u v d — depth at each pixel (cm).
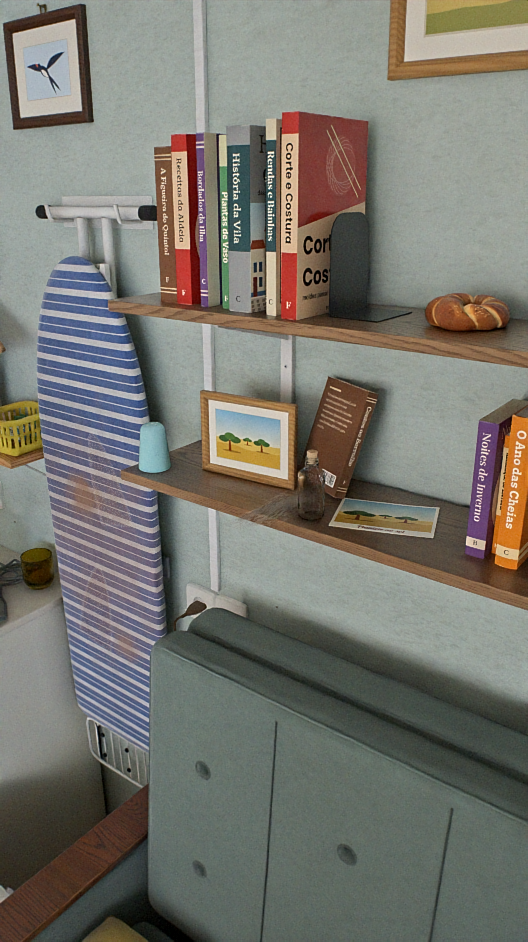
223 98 118.8
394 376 114.4
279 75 111.4
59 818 194.6
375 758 103.3
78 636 177.7
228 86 117.5
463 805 95.7
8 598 177.6
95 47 132.3
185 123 124.9
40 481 183.7
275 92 112.7
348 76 104.8
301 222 94.0
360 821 106.8
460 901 98.6
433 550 98.5
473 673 121.1
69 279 140.2
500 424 90.0
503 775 99.5
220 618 136.0
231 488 119.2
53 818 192.7
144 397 140.0
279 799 116.2
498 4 89.3
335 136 95.9
